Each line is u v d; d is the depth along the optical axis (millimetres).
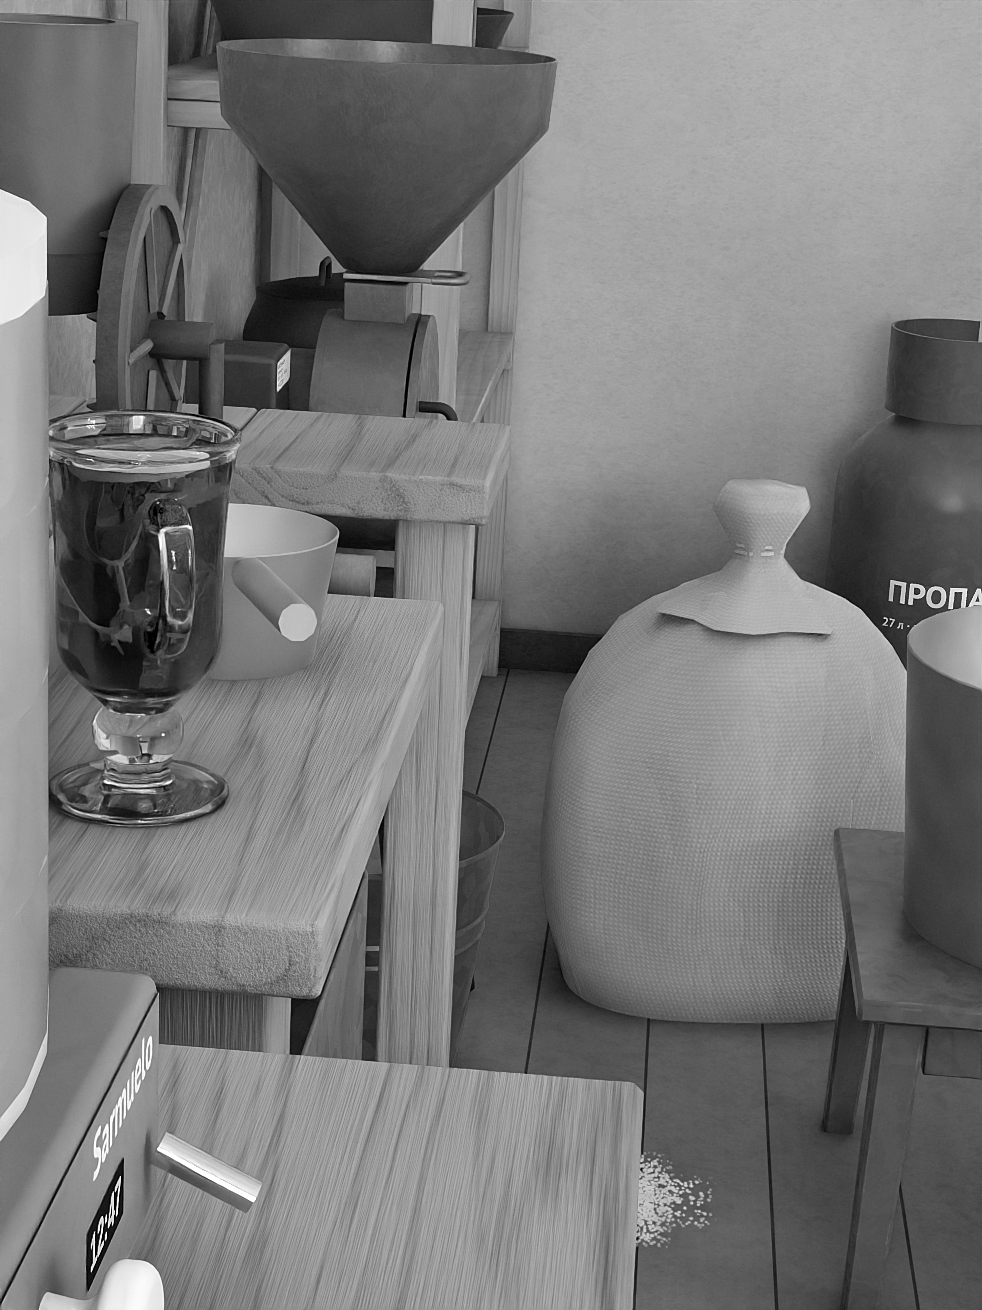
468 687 3333
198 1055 727
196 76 2695
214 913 879
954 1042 2033
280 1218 640
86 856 924
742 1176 2332
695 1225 2241
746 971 2626
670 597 2657
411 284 2276
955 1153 2396
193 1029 911
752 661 2563
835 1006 2663
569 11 3561
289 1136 683
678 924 2603
